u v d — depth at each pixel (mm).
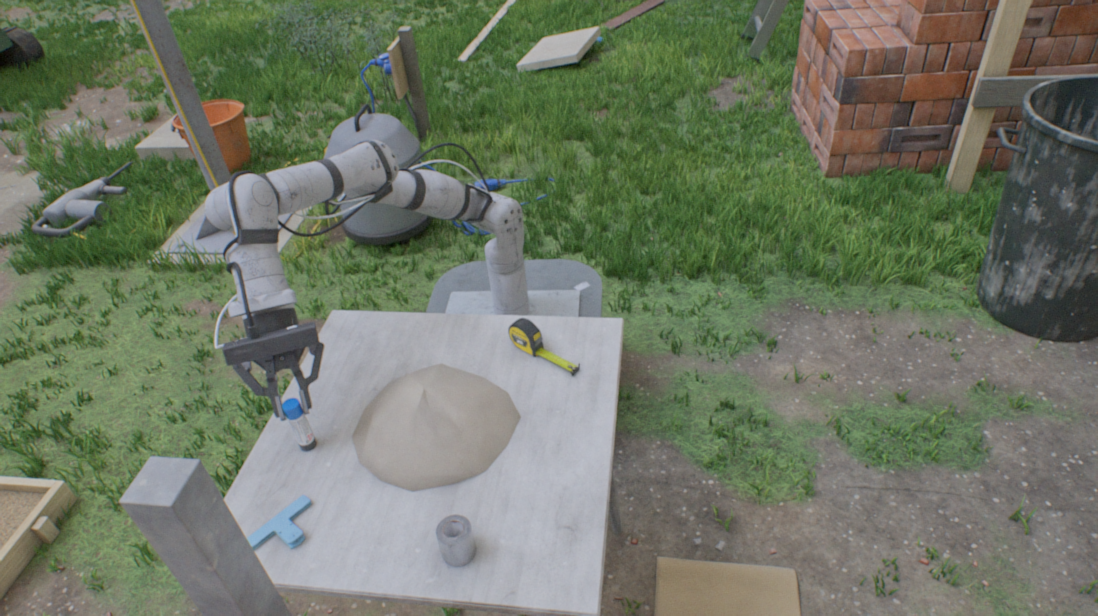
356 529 988
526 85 3805
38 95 4321
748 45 3927
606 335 1256
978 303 2176
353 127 2493
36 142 3650
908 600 1500
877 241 2460
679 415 1946
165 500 603
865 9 2830
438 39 4432
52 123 3755
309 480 1061
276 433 1140
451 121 3428
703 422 1920
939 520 1638
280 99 3873
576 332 1269
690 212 2553
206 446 2003
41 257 2796
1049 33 2454
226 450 1985
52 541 1792
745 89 3485
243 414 2088
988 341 2066
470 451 1046
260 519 1014
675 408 1967
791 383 2003
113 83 4376
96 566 1731
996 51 2347
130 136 3617
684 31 4180
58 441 2059
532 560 928
